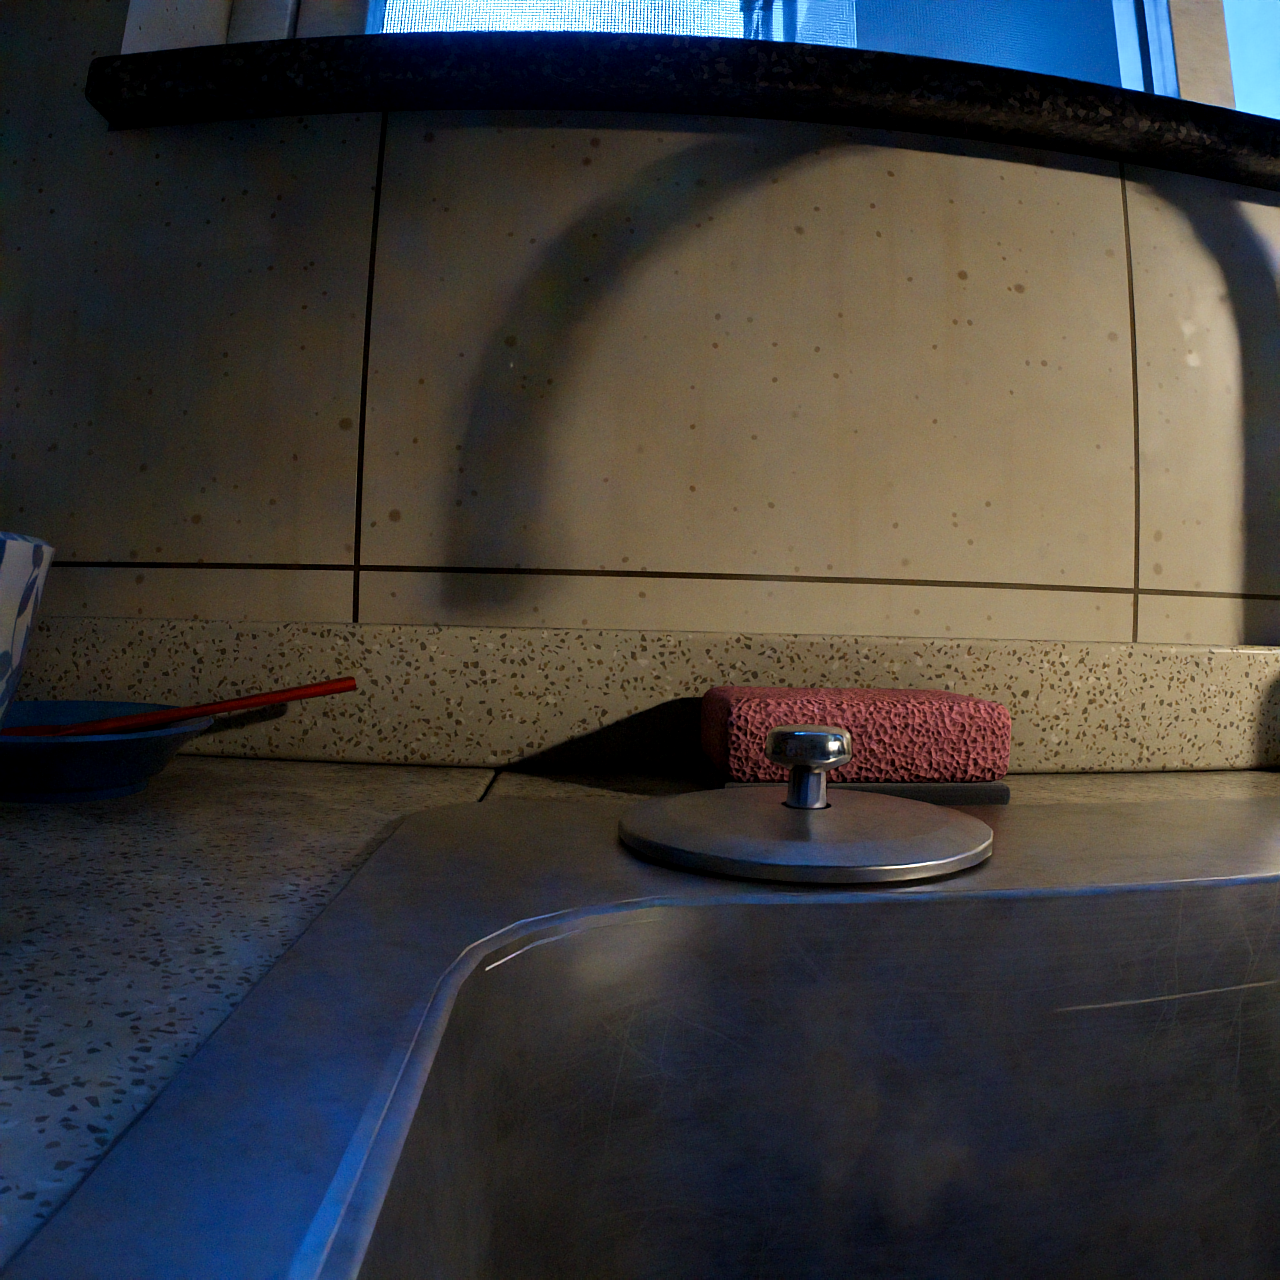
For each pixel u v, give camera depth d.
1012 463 0.376
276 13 0.469
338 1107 0.101
